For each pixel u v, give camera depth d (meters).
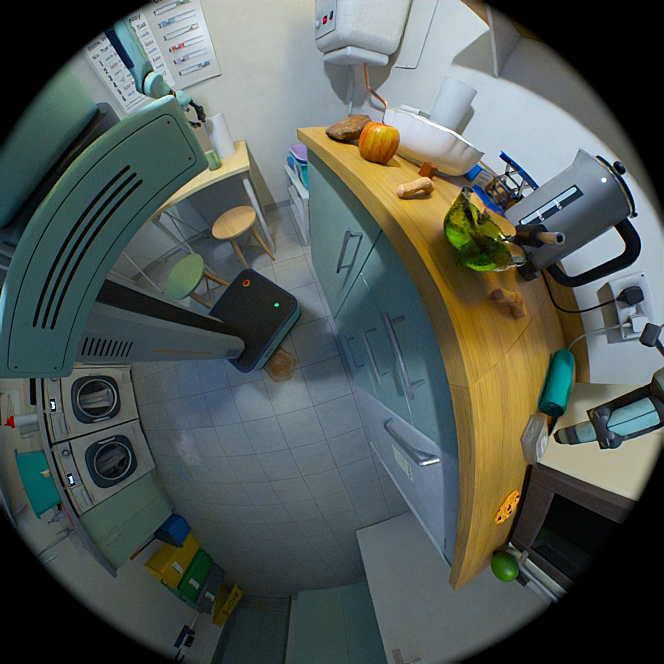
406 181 0.159
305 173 0.566
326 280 0.754
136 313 0.195
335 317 0.865
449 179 0.182
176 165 0.060
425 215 0.140
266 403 0.915
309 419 0.898
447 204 0.153
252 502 0.717
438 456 0.180
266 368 0.963
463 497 0.083
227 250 1.156
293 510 0.714
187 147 0.055
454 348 0.115
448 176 0.182
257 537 0.600
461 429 0.108
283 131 0.556
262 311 0.770
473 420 0.093
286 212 1.251
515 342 0.108
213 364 0.957
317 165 0.294
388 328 0.226
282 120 0.476
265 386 0.938
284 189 1.071
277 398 0.924
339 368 0.970
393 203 0.142
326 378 0.956
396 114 0.105
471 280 0.122
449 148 0.107
